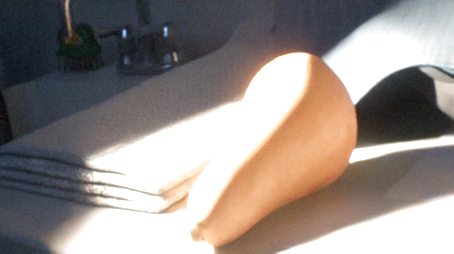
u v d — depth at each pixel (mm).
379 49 500
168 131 517
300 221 399
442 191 396
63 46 1326
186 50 1249
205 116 537
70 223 466
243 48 734
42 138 571
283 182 393
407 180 419
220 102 569
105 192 476
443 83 404
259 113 399
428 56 449
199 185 385
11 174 551
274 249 375
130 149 494
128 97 639
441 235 351
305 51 653
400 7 608
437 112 518
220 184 380
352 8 663
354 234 372
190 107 579
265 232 395
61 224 468
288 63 411
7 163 557
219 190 378
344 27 652
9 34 1622
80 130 571
